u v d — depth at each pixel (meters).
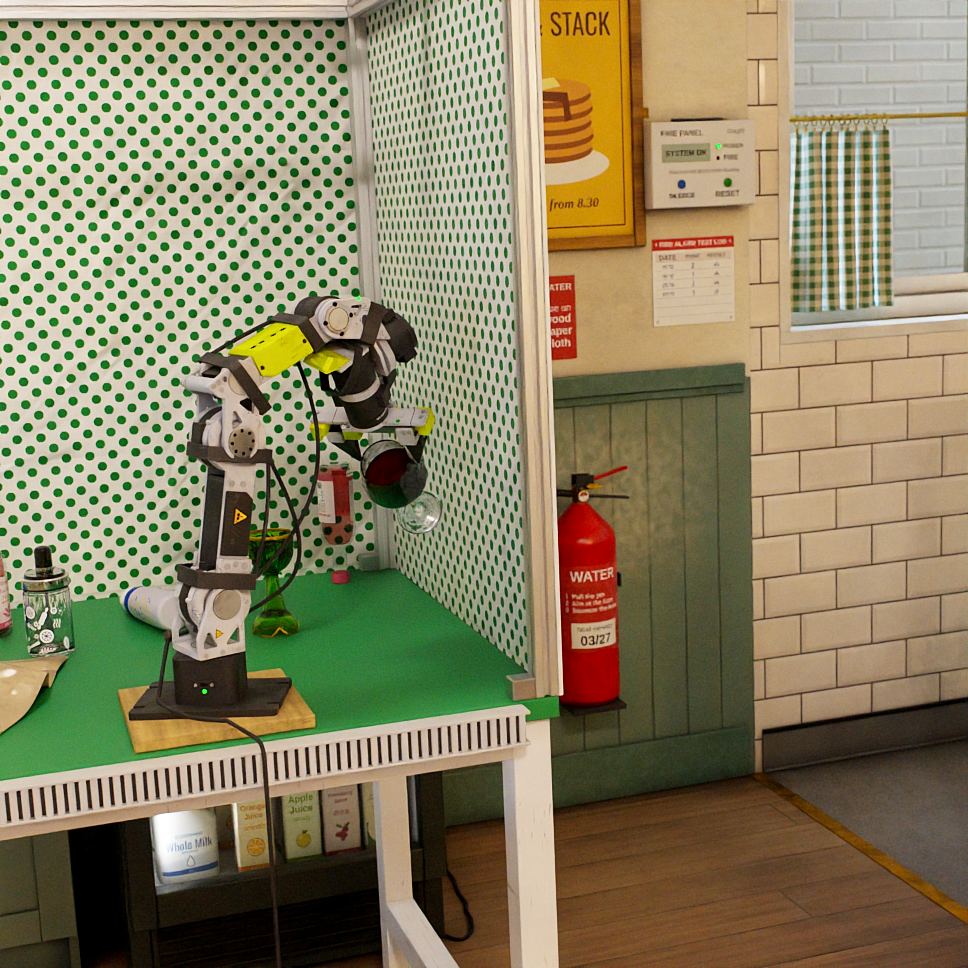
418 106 2.270
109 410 2.503
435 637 2.223
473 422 2.162
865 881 3.237
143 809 1.800
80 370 2.479
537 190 1.822
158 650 2.220
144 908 2.769
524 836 1.959
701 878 3.285
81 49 2.405
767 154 3.620
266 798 1.773
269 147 2.518
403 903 2.717
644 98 3.501
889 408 3.830
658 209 3.553
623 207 3.513
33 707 1.982
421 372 2.393
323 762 1.817
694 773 3.802
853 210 3.751
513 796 1.955
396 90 2.374
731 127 3.508
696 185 3.503
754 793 3.739
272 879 1.790
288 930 2.907
